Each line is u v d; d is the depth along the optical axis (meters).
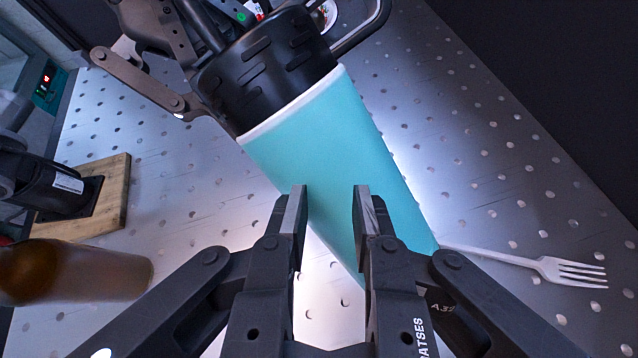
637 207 0.321
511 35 0.420
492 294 0.061
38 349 0.318
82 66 0.594
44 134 0.834
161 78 0.551
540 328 0.054
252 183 0.408
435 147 0.413
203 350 0.071
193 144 0.456
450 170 0.391
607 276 0.306
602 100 0.324
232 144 0.449
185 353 0.065
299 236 0.090
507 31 0.425
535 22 0.376
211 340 0.073
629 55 0.286
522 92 0.432
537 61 0.391
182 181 0.421
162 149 0.456
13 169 0.299
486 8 0.451
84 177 0.416
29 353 0.316
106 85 0.556
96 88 0.554
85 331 0.324
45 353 0.315
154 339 0.055
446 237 0.344
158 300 0.061
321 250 0.349
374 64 0.518
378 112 0.457
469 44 0.514
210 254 0.072
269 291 0.058
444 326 0.073
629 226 0.331
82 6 0.539
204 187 0.412
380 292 0.058
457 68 0.494
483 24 0.467
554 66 0.369
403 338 0.050
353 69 0.515
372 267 0.069
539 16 0.368
